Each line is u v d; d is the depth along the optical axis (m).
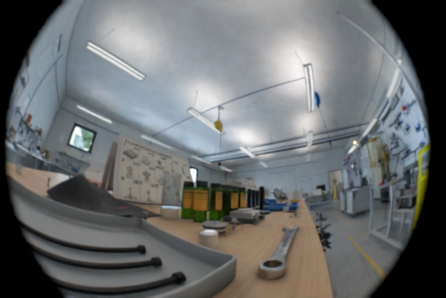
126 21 1.288
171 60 2.455
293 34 1.616
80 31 0.874
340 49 1.438
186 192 0.320
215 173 10.206
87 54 1.591
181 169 0.743
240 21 1.597
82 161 3.184
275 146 6.189
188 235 0.166
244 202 0.422
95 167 2.110
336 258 0.713
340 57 1.625
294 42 1.780
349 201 2.216
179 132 5.823
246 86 3.198
